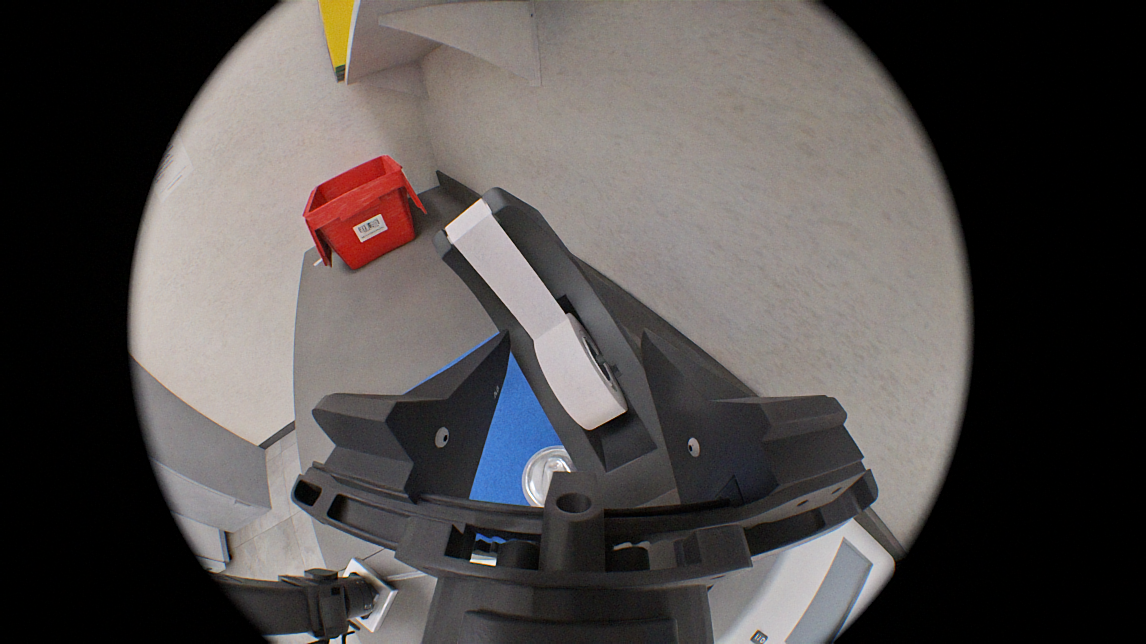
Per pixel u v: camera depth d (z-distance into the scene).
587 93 0.304
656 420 0.112
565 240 0.564
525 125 0.450
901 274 0.119
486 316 0.558
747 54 0.136
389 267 0.713
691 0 0.130
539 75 0.338
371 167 0.819
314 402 0.441
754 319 0.290
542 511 0.057
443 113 0.712
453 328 0.543
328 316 0.604
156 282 0.385
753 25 0.111
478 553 0.061
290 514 0.938
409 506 0.057
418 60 0.624
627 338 0.124
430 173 1.053
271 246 0.766
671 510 0.054
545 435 0.390
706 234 0.293
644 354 0.119
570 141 0.388
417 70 0.649
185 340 0.587
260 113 0.458
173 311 0.498
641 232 0.380
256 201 0.632
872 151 0.099
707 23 0.139
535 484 0.214
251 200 0.614
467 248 0.102
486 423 0.104
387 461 0.059
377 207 0.652
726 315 0.326
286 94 0.485
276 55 0.357
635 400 0.116
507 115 0.473
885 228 0.119
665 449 0.108
